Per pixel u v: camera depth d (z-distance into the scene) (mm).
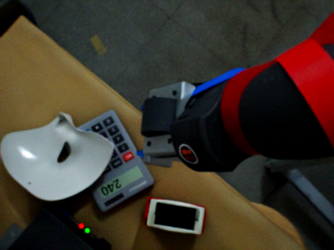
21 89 880
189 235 856
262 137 438
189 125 477
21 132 862
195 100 508
